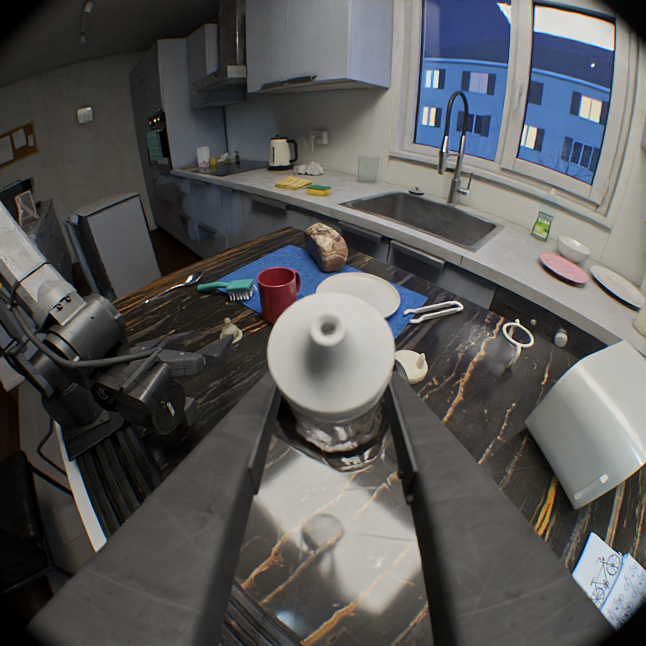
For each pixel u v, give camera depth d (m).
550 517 0.282
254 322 0.630
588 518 0.260
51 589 0.522
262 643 0.176
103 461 0.326
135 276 1.900
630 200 0.640
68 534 0.759
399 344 0.580
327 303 0.077
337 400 0.067
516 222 1.084
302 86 1.243
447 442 0.076
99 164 2.515
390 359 0.071
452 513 0.053
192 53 1.594
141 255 1.884
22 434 1.082
